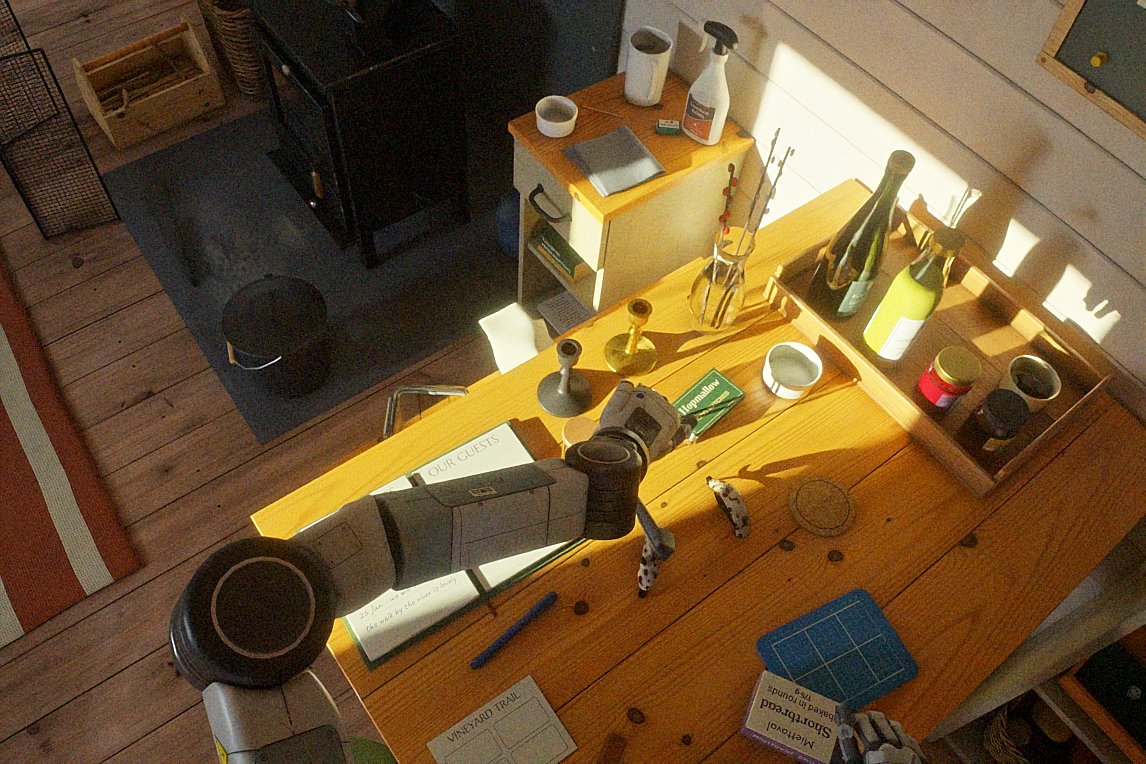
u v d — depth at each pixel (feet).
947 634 3.798
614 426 2.785
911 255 5.000
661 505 4.062
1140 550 4.910
